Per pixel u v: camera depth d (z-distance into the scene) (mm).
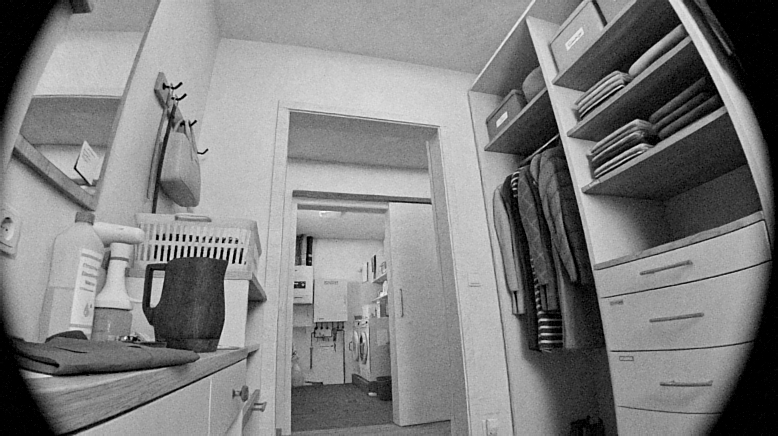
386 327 4722
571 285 1460
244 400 653
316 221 5284
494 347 1733
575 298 1444
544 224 1627
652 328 971
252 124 1806
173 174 1139
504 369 1707
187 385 370
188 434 356
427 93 2181
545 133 1906
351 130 2097
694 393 805
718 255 791
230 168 1697
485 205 2006
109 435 184
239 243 1014
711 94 899
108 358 219
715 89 911
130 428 216
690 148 986
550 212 1517
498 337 1756
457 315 1755
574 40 1413
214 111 1776
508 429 1609
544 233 1607
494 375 1684
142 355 257
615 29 1187
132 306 731
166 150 1162
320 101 1960
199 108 1667
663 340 930
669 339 911
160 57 1121
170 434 298
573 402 1691
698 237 851
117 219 915
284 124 1839
